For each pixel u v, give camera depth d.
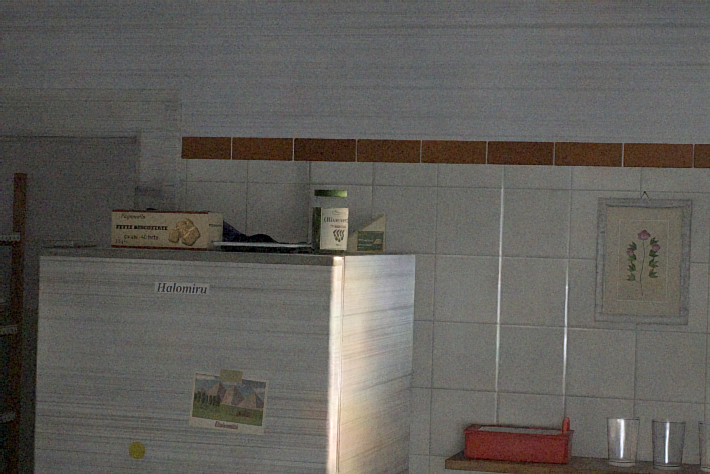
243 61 3.905
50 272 3.256
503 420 3.736
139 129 3.962
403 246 3.799
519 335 3.727
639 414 3.655
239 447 3.149
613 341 3.670
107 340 3.223
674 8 3.637
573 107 3.696
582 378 3.689
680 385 3.631
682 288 3.620
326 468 3.104
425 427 3.784
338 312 3.126
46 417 3.257
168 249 3.293
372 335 3.361
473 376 3.755
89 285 3.233
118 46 3.991
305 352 3.115
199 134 3.934
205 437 3.168
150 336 3.199
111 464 3.220
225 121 3.917
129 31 3.983
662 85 3.643
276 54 3.883
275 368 3.130
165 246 3.352
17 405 6.272
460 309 3.763
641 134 3.655
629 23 3.663
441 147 3.772
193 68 3.939
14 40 4.065
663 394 3.641
